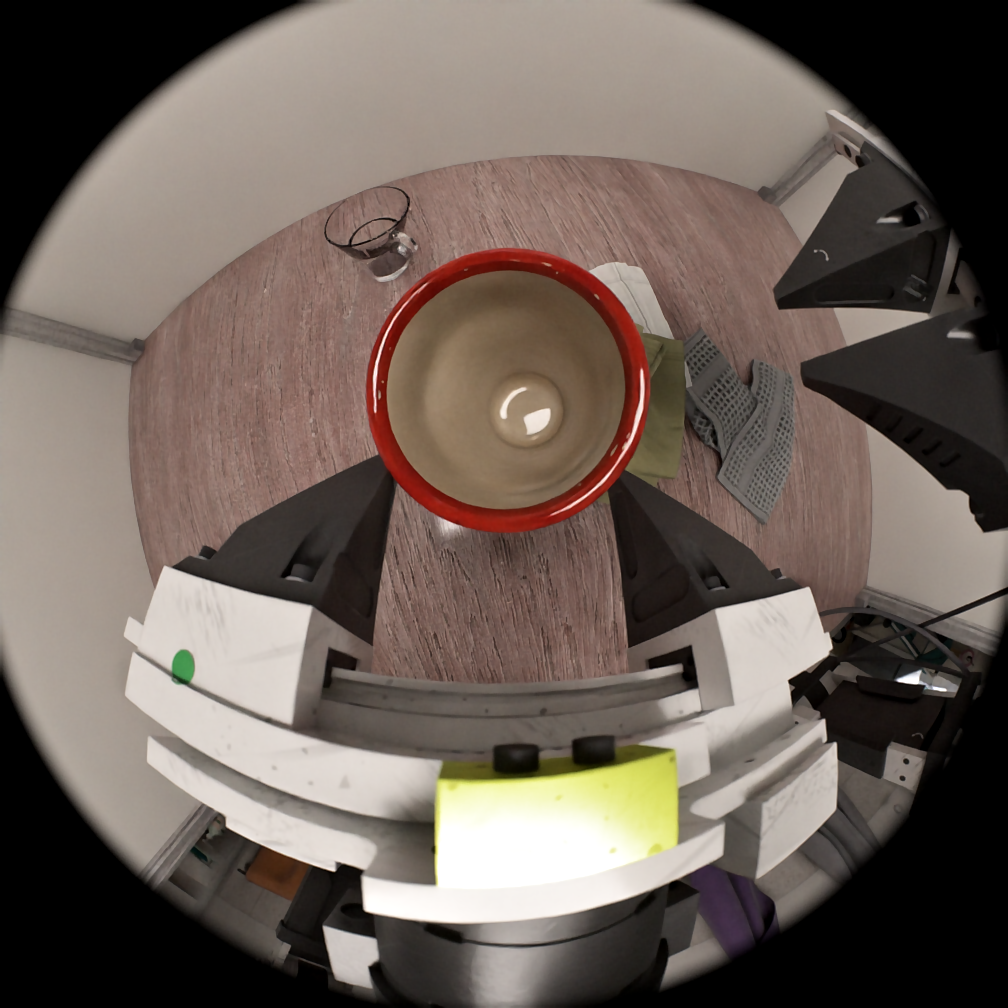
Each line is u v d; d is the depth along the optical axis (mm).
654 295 274
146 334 265
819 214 174
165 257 170
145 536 295
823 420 282
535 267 66
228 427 285
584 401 114
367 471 83
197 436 286
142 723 155
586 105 161
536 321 100
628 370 67
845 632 1026
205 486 290
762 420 259
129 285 153
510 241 273
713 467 288
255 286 273
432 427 112
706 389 270
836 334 271
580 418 118
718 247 268
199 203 136
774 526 292
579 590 295
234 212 188
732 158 193
